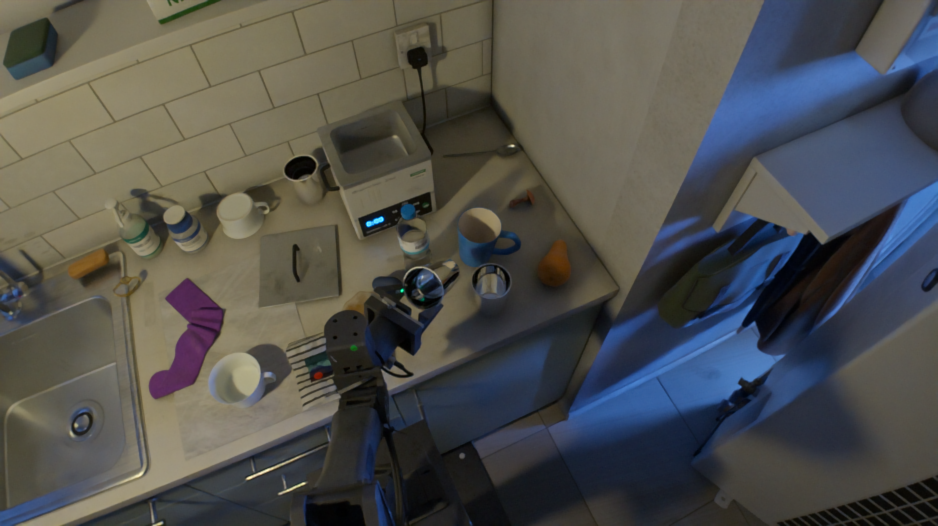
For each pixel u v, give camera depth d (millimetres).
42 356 1188
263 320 1080
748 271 997
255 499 1260
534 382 1459
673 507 1664
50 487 1145
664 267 1032
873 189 761
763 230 1008
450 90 1292
